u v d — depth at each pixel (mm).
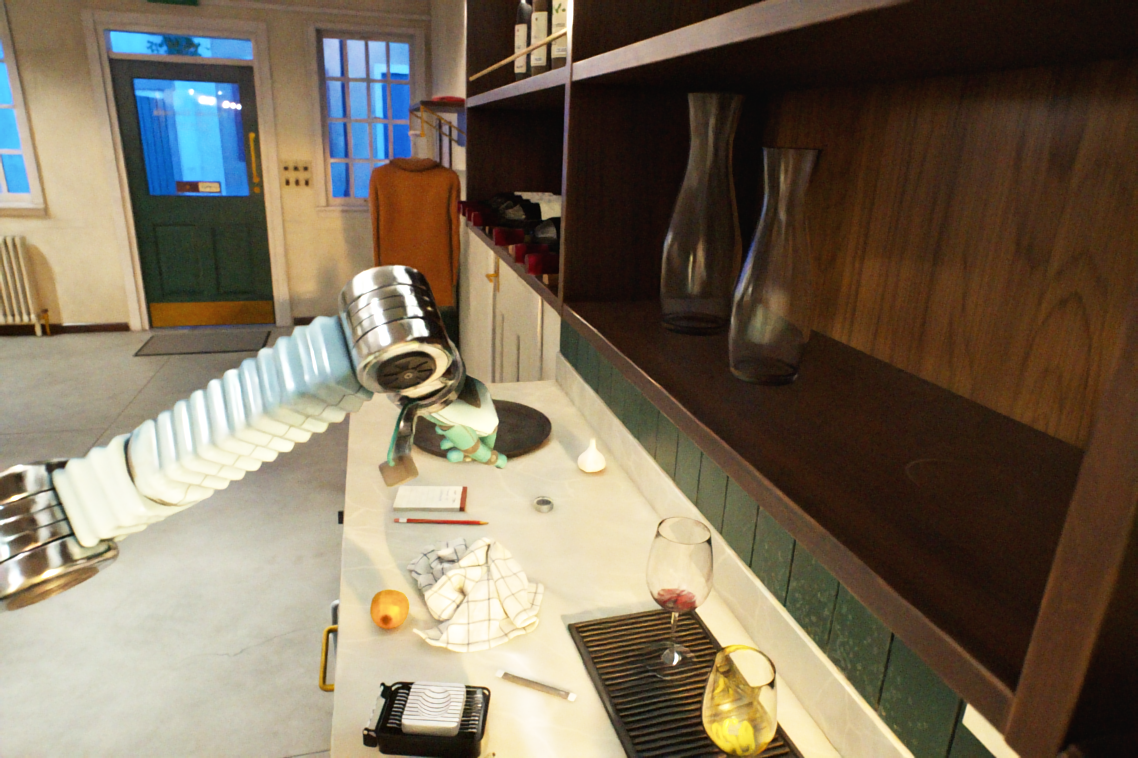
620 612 1081
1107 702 269
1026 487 474
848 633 823
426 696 860
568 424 1785
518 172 1865
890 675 757
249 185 5692
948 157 653
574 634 1016
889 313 738
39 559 494
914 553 392
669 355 740
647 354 741
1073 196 539
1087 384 535
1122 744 270
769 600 978
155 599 2516
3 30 4960
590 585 1144
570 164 905
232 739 1952
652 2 868
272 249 5847
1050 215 558
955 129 644
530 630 1031
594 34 863
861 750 799
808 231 868
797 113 879
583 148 902
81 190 5383
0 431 3828
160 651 2268
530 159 1862
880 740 767
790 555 934
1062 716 269
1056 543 407
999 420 592
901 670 740
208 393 505
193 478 513
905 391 655
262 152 5606
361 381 472
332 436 3909
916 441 543
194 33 5250
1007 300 599
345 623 1035
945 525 423
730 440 534
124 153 5417
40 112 5170
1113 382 244
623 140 912
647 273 977
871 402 624
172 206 5603
